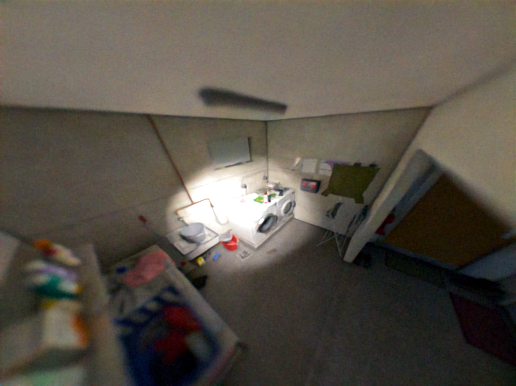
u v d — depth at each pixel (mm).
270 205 2109
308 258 2149
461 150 468
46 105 764
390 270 1929
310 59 361
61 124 881
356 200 1802
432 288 1698
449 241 1720
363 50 328
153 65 366
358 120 1581
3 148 774
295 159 2328
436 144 718
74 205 1053
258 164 2540
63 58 321
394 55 355
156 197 1461
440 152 622
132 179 1254
